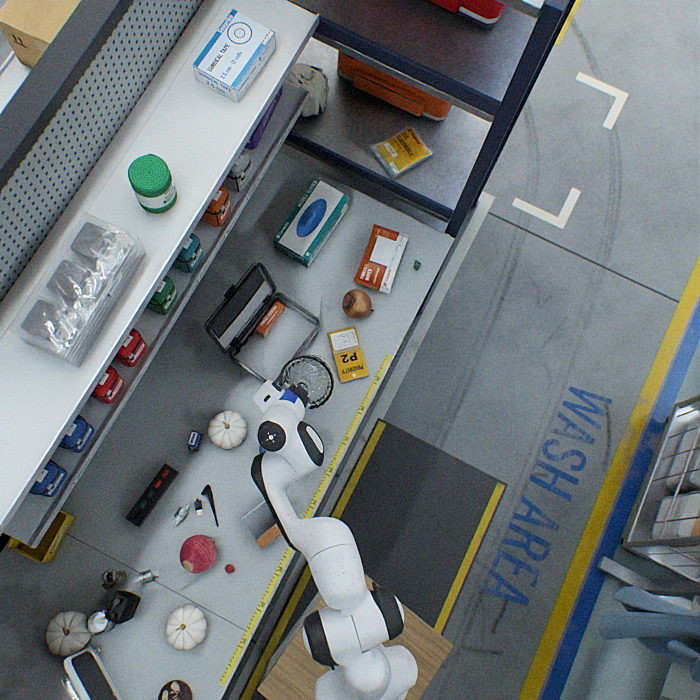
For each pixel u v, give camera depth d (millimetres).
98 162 1760
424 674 2339
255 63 1791
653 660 3094
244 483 2307
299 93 2195
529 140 3675
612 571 3135
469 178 2257
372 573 3120
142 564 2234
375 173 2507
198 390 2374
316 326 2379
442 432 3288
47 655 2163
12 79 1803
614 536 3210
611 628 2792
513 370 3375
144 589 2217
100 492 2281
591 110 3731
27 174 1532
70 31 1489
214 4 1883
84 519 2259
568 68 3786
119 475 2296
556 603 3129
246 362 2390
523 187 3609
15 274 1665
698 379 3404
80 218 1723
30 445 1588
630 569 3179
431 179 2566
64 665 1994
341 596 1694
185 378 2382
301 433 1883
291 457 1871
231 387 2381
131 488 2288
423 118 2625
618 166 3660
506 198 3591
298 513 2291
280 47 1861
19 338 1645
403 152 2566
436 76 1933
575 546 3192
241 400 2372
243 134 1797
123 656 2170
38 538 1849
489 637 3084
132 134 1783
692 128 3729
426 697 3017
